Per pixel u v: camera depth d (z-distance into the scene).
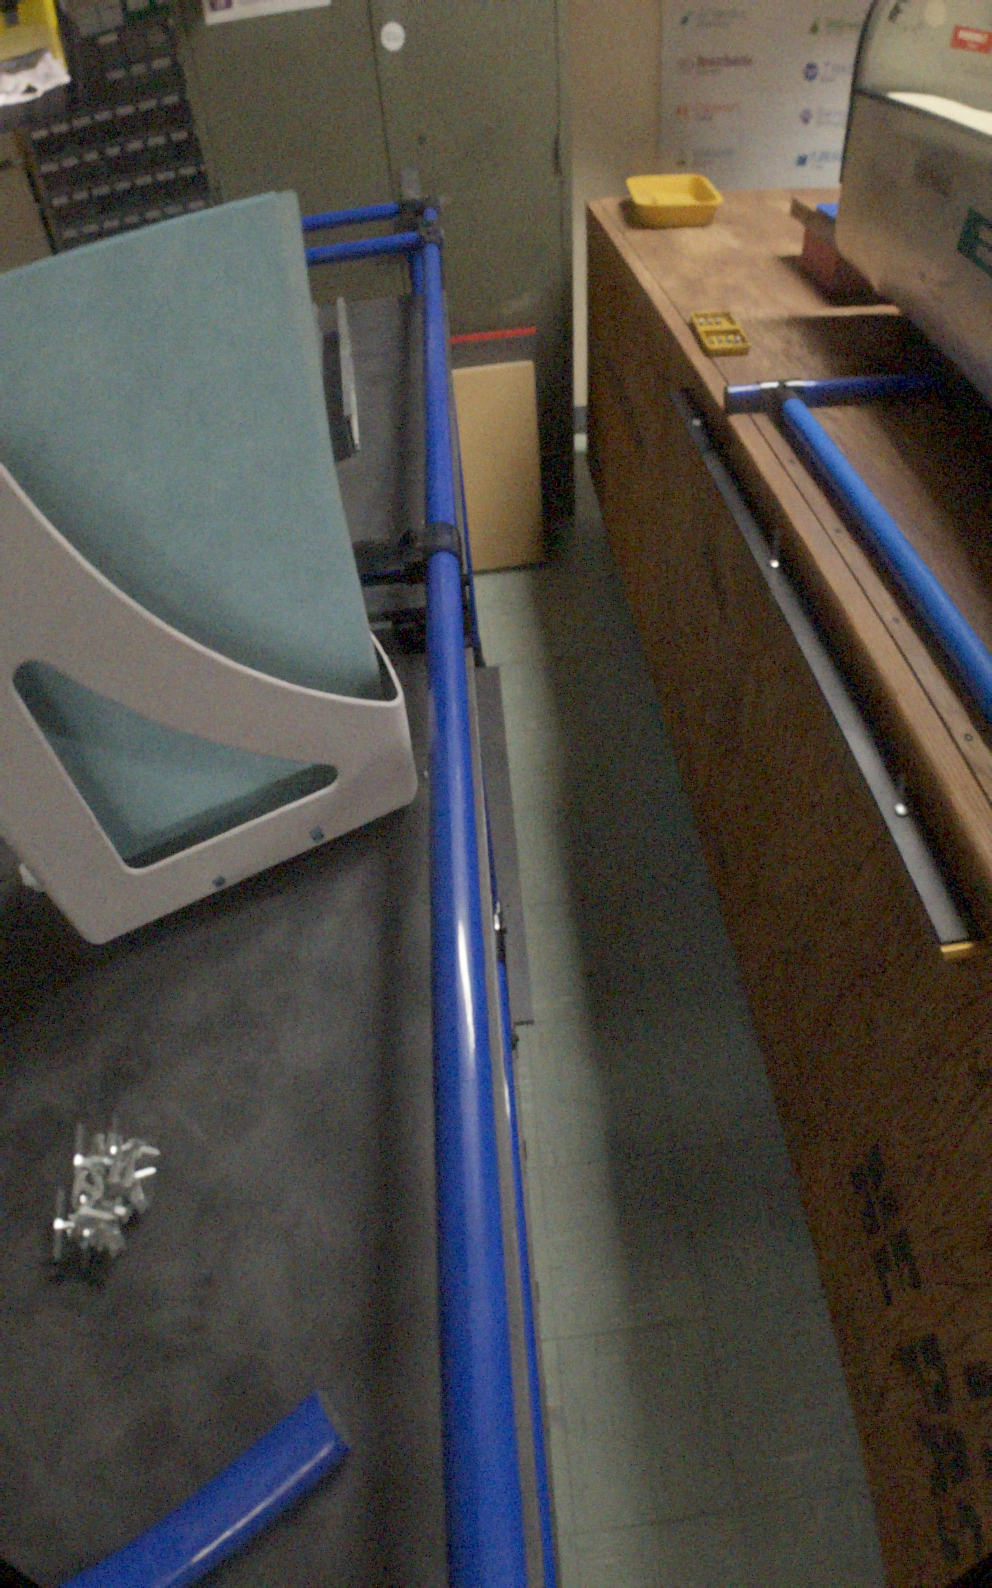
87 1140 0.395
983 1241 0.579
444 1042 0.337
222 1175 0.380
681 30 1.953
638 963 1.423
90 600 0.333
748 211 1.752
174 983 0.454
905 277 0.988
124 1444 0.301
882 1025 0.756
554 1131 1.242
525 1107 1.271
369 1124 0.392
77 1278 0.349
